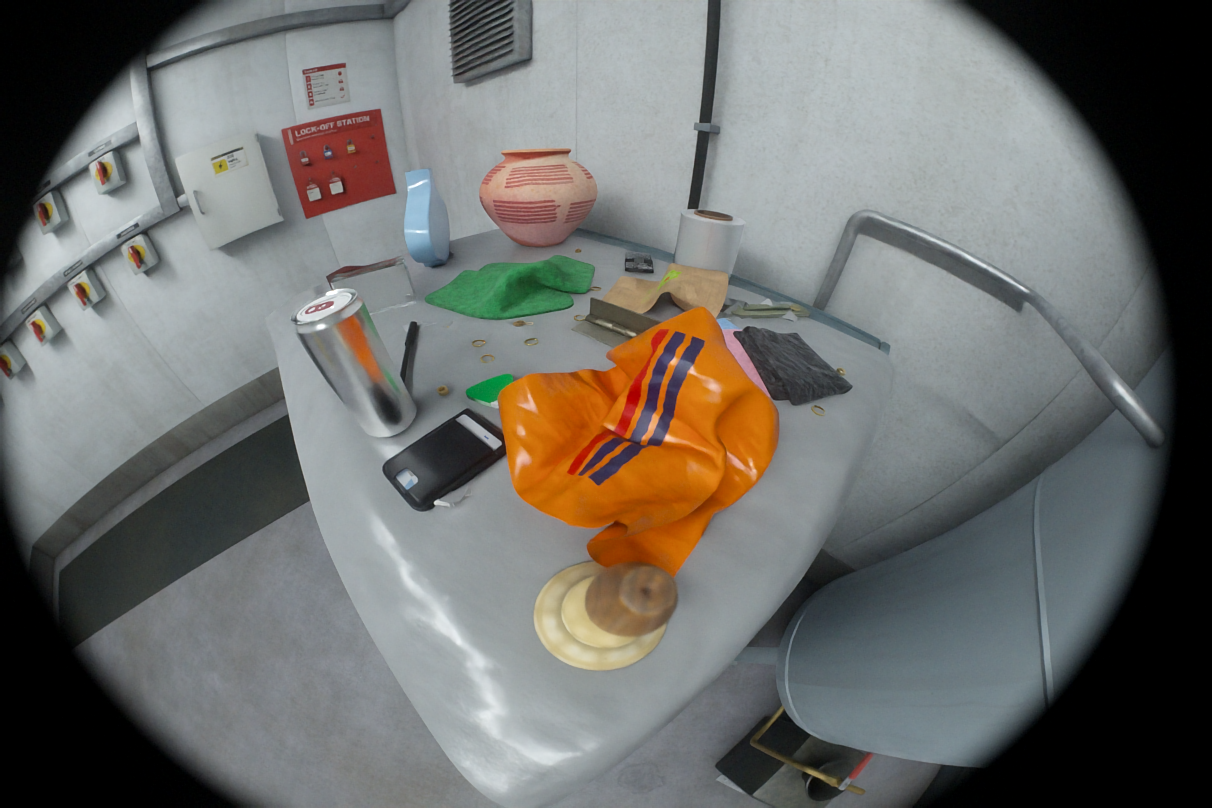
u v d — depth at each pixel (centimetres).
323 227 130.5
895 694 18.9
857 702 23.9
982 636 13.1
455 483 24.3
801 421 30.1
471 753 10.3
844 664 31.3
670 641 16.2
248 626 69.3
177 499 102.6
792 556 19.9
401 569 19.5
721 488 23.8
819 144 36.2
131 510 87.6
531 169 50.2
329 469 26.3
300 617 78.9
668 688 13.7
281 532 104.1
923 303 38.8
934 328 39.1
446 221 62.9
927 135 22.5
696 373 21.7
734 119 42.6
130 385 84.3
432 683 14.3
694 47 35.3
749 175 48.8
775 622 85.5
